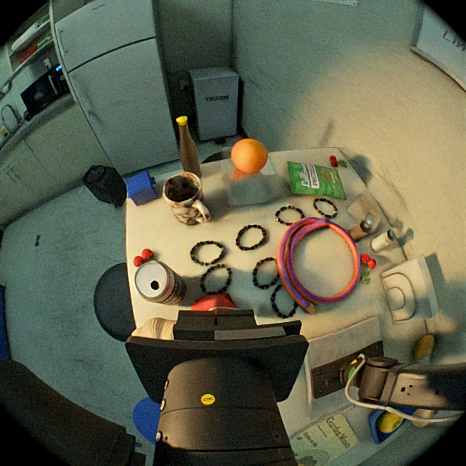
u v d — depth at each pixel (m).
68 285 0.989
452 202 0.218
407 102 0.249
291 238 0.413
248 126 1.464
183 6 0.634
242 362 0.079
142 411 0.380
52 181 1.145
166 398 0.058
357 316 0.328
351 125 0.491
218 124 1.503
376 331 0.294
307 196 0.469
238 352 0.081
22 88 0.449
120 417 0.581
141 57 0.647
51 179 1.122
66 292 0.962
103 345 0.836
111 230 1.212
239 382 0.065
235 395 0.056
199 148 1.610
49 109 0.613
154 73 0.777
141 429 0.330
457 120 0.127
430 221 0.300
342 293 0.341
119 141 1.113
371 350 0.266
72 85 0.569
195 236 0.410
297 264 0.386
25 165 0.822
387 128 0.357
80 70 0.516
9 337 0.572
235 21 0.837
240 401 0.053
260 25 0.632
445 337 0.206
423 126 0.238
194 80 1.059
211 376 0.067
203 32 0.934
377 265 0.383
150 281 0.245
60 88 0.597
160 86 0.874
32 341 0.682
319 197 0.470
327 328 0.321
